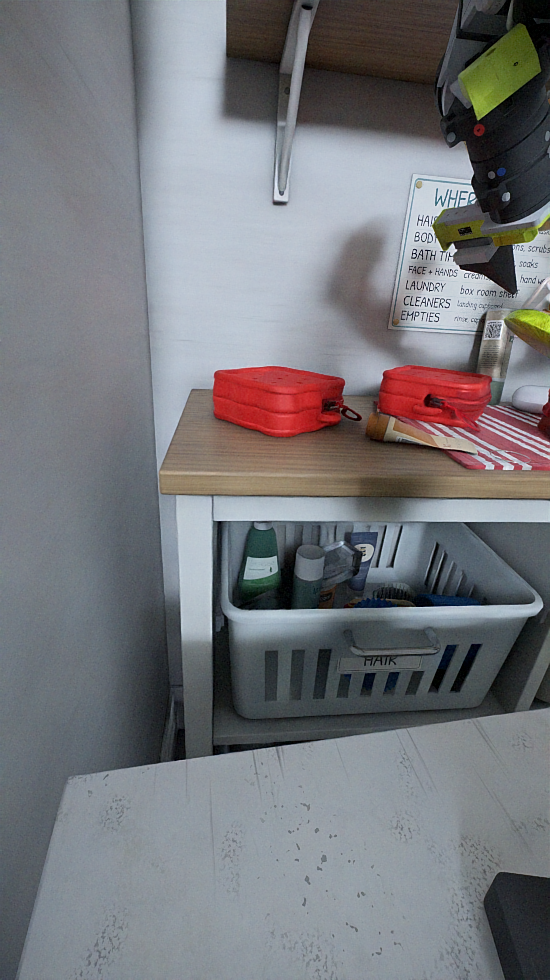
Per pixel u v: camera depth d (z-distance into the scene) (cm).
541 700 62.0
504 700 60.0
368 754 20.8
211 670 48.4
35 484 26.8
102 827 17.2
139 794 18.5
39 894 15.2
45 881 15.6
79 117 33.8
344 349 69.9
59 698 31.2
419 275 66.1
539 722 23.0
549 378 75.8
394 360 71.5
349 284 65.8
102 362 41.0
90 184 36.7
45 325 28.0
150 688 71.0
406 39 47.2
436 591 74.3
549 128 30.9
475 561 64.0
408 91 56.6
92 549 38.6
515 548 58.2
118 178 46.1
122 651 50.7
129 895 15.3
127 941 14.2
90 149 36.6
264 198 60.0
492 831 18.0
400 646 51.2
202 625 45.4
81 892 15.3
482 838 17.7
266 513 41.0
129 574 54.0
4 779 23.4
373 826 17.9
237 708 55.2
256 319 66.5
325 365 70.6
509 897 14.8
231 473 36.8
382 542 82.8
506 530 60.1
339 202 61.1
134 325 55.0
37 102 26.4
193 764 19.8
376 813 18.3
